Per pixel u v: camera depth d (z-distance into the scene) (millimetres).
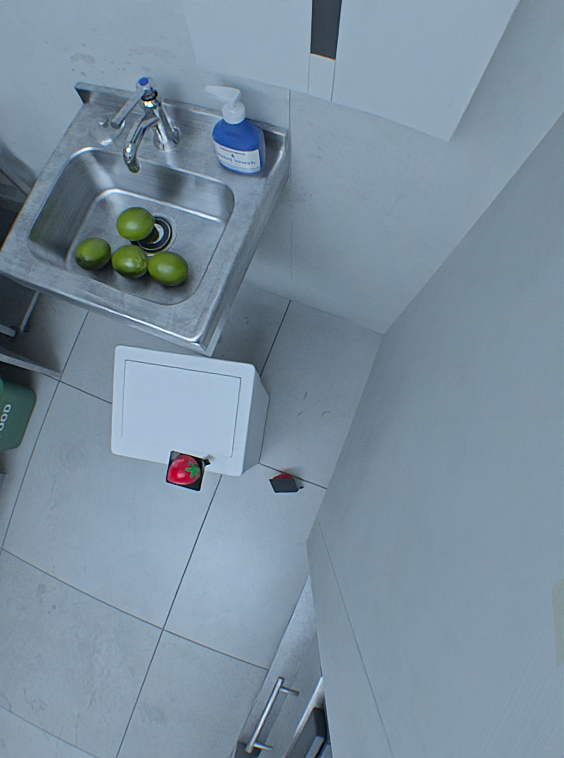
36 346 1565
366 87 381
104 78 664
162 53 571
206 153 714
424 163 634
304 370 1550
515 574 255
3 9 517
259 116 662
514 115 471
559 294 335
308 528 1484
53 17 527
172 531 1483
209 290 683
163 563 1469
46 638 1430
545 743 157
